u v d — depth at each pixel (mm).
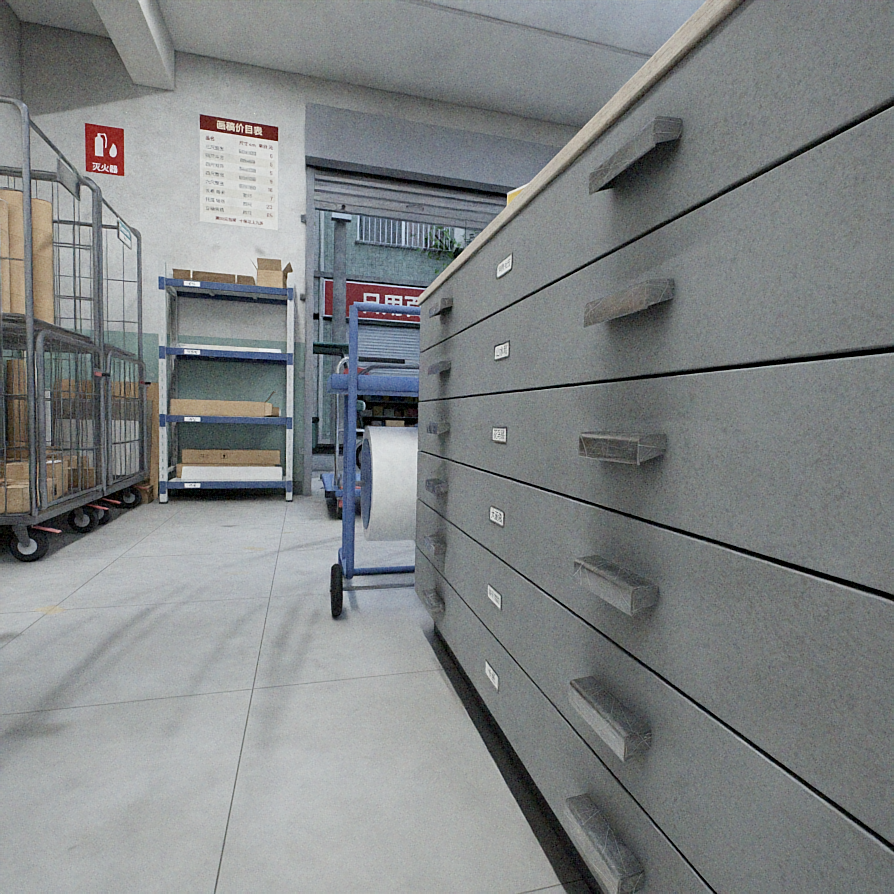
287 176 3787
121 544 2345
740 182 378
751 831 361
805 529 324
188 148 3609
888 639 277
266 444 3864
